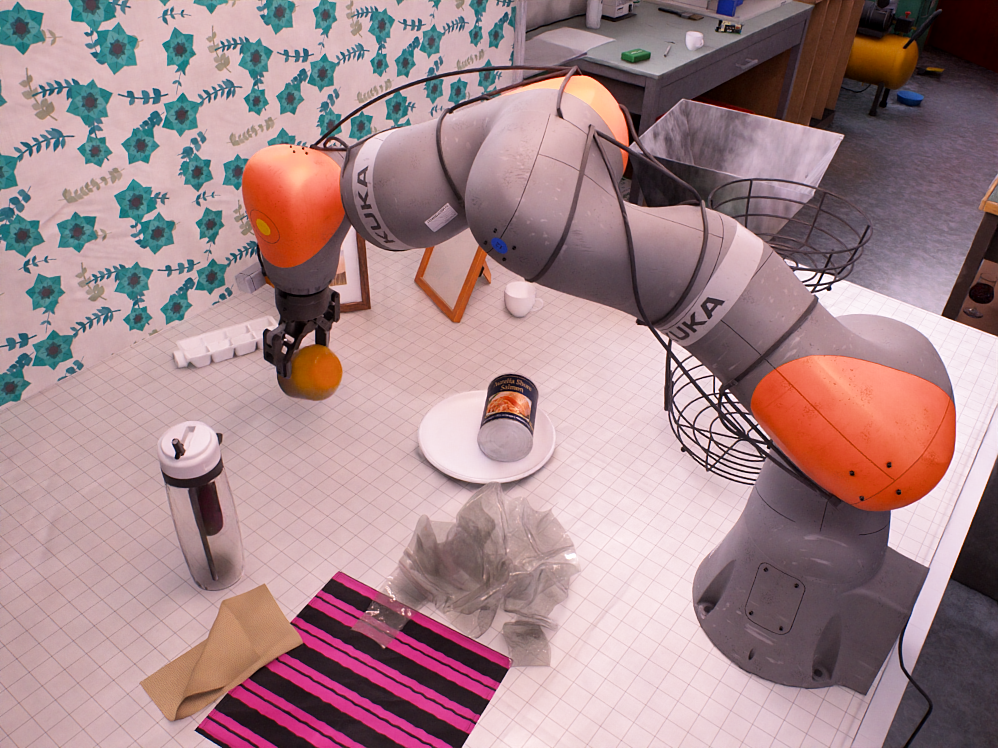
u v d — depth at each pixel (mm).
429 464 1284
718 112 2543
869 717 988
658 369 1520
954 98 5396
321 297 1156
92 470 1227
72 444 1268
